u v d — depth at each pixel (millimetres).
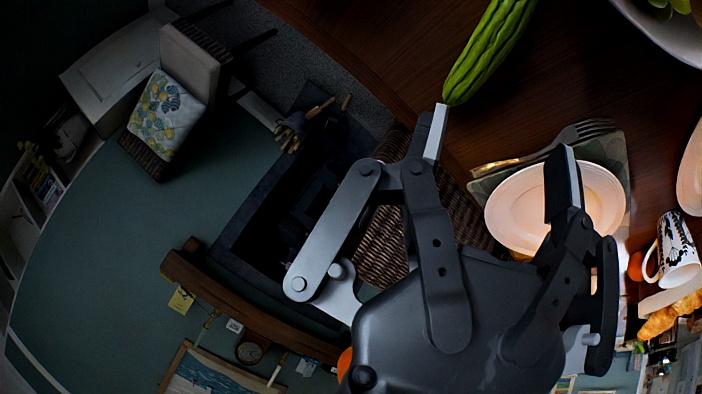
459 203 501
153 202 1019
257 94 1491
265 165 1438
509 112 209
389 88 263
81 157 937
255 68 1295
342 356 676
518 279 62
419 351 58
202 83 840
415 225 71
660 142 93
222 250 1168
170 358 837
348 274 79
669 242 100
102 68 752
